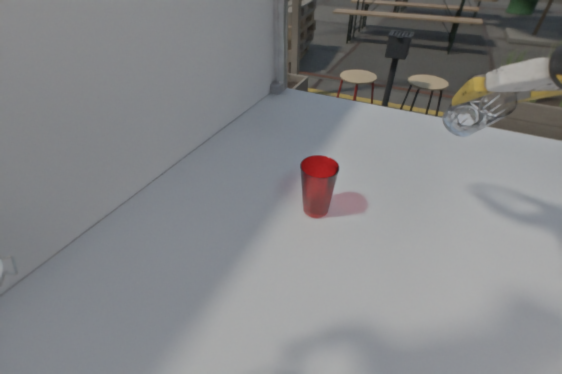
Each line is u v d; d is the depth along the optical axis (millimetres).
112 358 430
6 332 459
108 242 595
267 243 591
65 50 487
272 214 653
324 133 925
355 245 586
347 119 996
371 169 779
